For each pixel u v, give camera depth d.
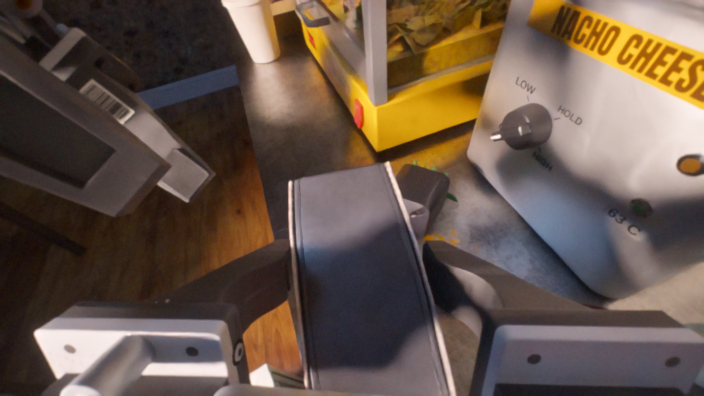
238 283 0.101
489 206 0.330
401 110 0.348
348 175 0.142
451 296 0.112
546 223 0.271
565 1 0.187
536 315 0.065
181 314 0.067
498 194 0.339
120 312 0.068
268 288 0.113
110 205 0.071
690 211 0.163
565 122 0.217
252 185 1.702
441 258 0.114
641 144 0.175
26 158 0.064
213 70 2.359
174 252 1.478
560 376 0.062
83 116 0.062
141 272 1.429
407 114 0.356
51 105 0.059
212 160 1.889
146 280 1.397
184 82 2.321
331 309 0.113
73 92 0.067
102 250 1.545
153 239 1.547
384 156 0.401
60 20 1.838
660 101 0.159
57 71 0.113
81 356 0.065
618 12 0.163
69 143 0.067
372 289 0.115
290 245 0.129
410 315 0.111
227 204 1.634
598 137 0.198
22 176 0.060
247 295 0.107
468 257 0.115
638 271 0.206
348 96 0.428
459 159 0.380
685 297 0.249
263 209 1.578
